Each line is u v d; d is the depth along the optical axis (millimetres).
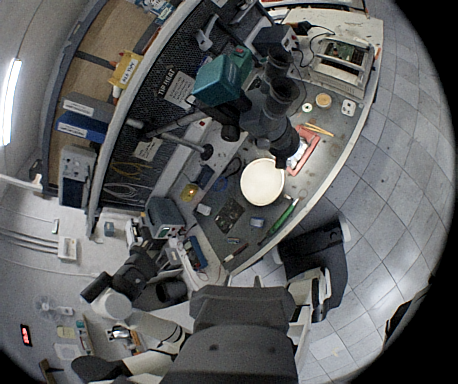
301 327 181
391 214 356
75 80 421
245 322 71
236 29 507
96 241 1813
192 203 822
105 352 574
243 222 556
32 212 1354
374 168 538
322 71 324
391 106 365
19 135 1341
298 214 402
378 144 513
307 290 327
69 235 1599
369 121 574
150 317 248
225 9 421
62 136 522
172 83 589
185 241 723
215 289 132
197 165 865
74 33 1310
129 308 213
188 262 730
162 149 773
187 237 726
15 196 1234
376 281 271
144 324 219
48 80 1686
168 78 568
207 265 626
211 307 103
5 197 1051
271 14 593
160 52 315
